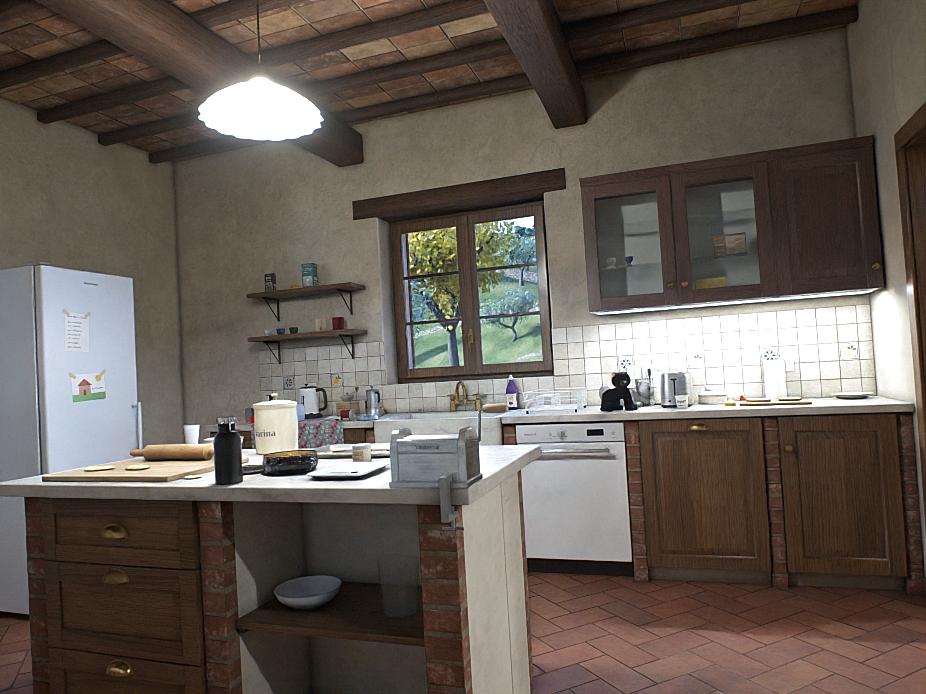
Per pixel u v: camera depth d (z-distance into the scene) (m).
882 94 3.094
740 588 3.209
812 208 3.357
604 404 3.486
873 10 3.125
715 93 3.841
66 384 3.390
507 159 4.265
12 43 3.272
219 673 1.793
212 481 1.821
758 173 3.444
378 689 2.076
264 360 4.867
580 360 4.080
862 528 3.038
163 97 4.007
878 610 2.825
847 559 3.057
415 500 1.535
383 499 1.563
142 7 2.724
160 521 1.855
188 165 5.144
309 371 4.735
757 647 2.548
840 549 3.067
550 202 4.166
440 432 3.715
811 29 3.477
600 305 3.714
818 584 3.159
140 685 1.874
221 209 5.030
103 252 4.497
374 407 4.166
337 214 4.686
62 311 3.396
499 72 3.946
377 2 3.125
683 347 3.876
